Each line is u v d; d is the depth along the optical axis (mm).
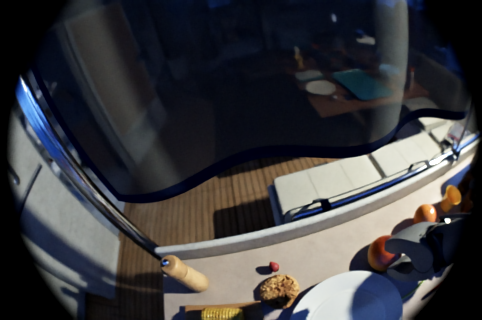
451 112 338
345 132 328
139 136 294
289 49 261
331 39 231
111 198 2085
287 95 314
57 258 859
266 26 245
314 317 354
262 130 369
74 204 1241
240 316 357
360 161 1176
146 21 209
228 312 367
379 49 225
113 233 1628
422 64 293
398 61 245
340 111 304
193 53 264
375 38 215
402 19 200
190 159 359
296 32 240
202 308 416
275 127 361
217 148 374
